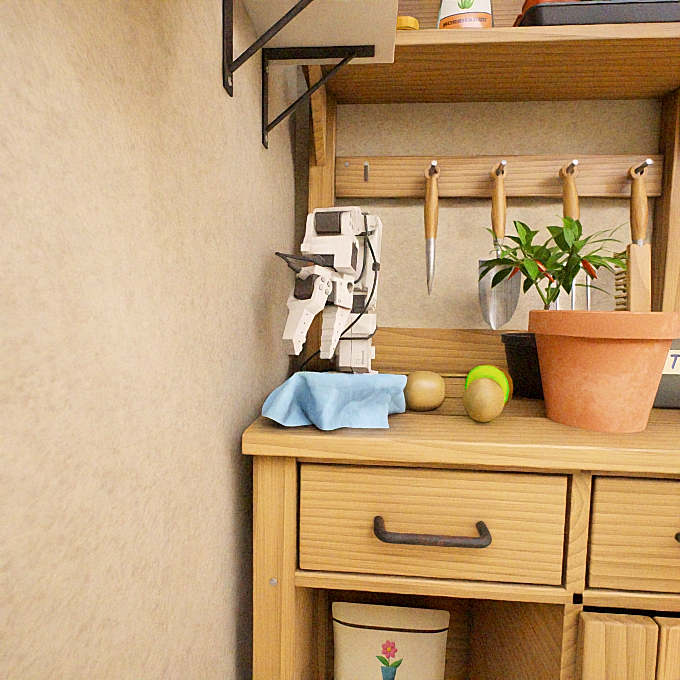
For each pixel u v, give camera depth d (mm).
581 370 447
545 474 428
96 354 238
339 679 793
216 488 430
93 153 231
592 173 751
